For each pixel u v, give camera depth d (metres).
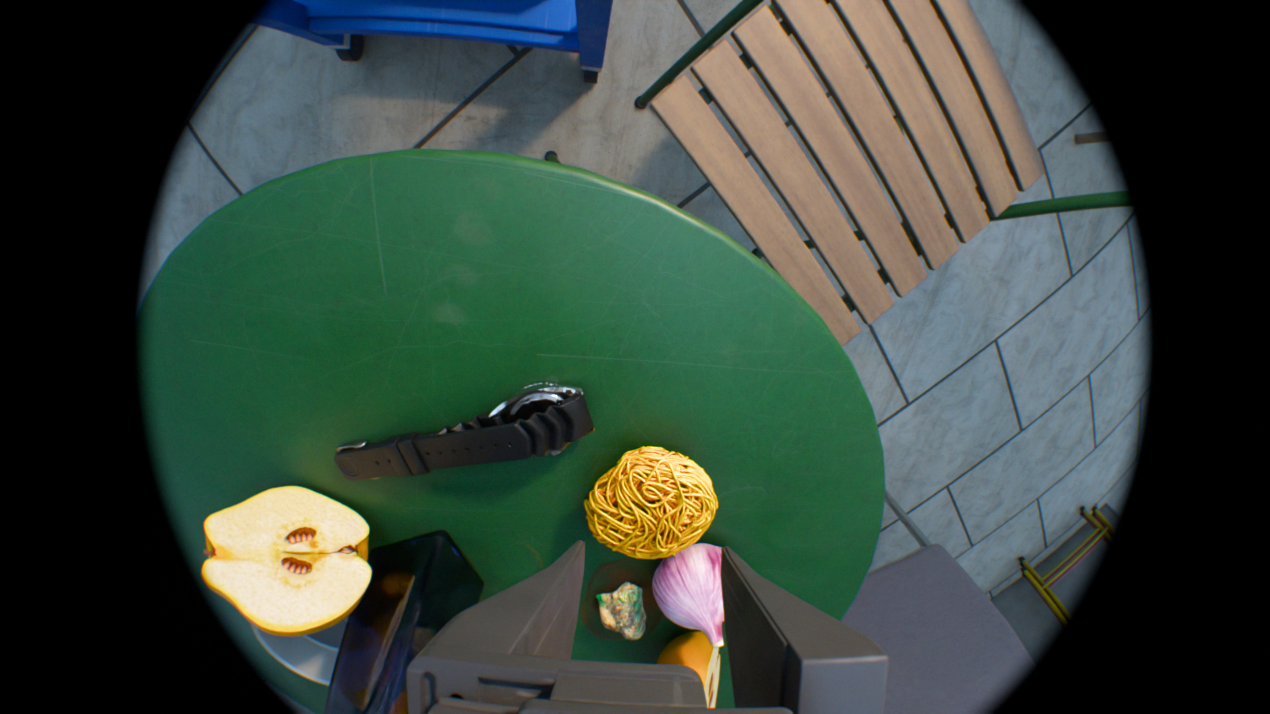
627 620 0.299
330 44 0.633
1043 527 1.518
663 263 0.225
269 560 0.206
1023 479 1.376
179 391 0.218
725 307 0.238
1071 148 0.945
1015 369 1.181
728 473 0.282
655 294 0.231
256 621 0.180
